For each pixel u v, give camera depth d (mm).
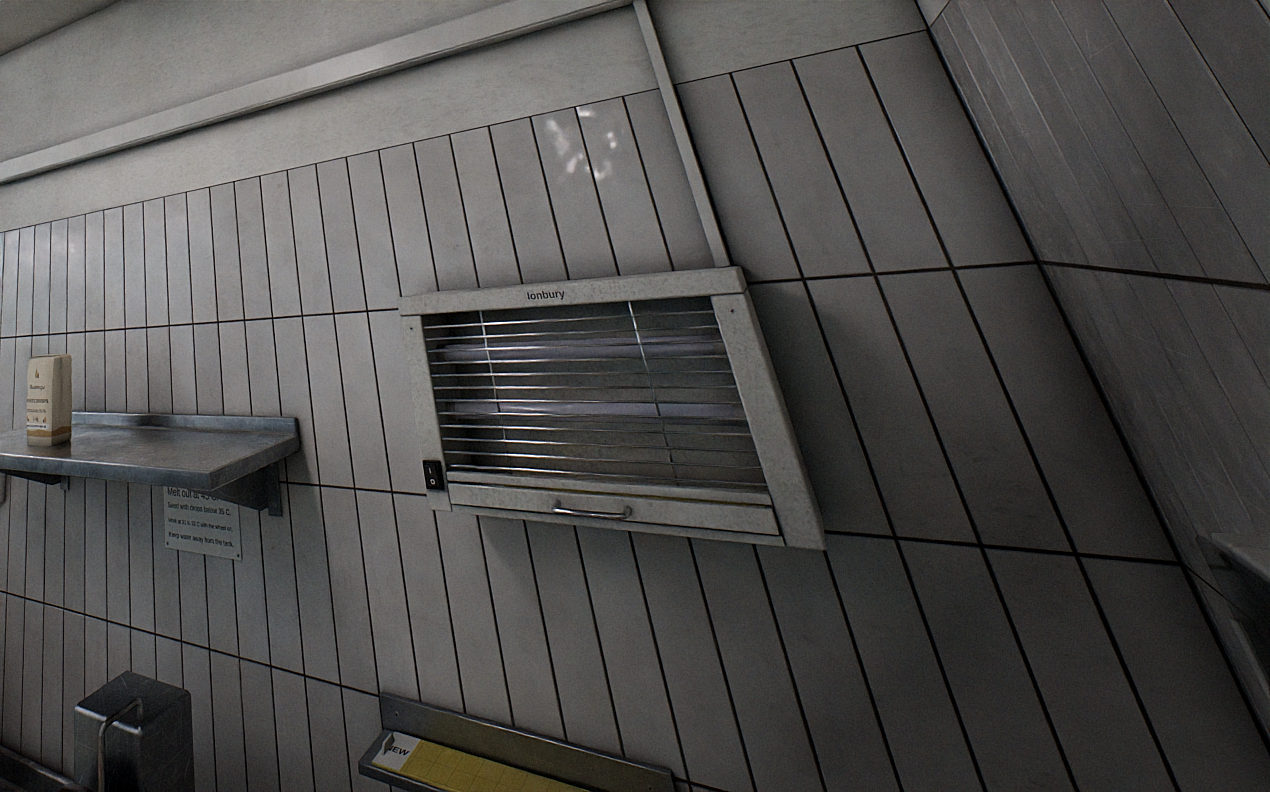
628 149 1084
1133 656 697
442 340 1139
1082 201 633
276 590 1270
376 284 1290
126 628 1453
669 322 988
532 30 1210
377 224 1317
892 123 902
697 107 1040
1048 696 723
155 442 1369
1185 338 539
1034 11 597
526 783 943
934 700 769
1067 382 763
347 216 1361
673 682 905
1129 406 687
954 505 793
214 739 1277
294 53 1540
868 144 911
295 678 1211
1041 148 681
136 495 1519
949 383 817
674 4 1094
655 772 887
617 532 979
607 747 931
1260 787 639
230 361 1450
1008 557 760
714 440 927
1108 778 689
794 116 966
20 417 1814
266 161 1517
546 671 992
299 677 1207
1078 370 761
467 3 1312
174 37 1795
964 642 765
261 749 1218
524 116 1197
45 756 1505
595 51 1150
